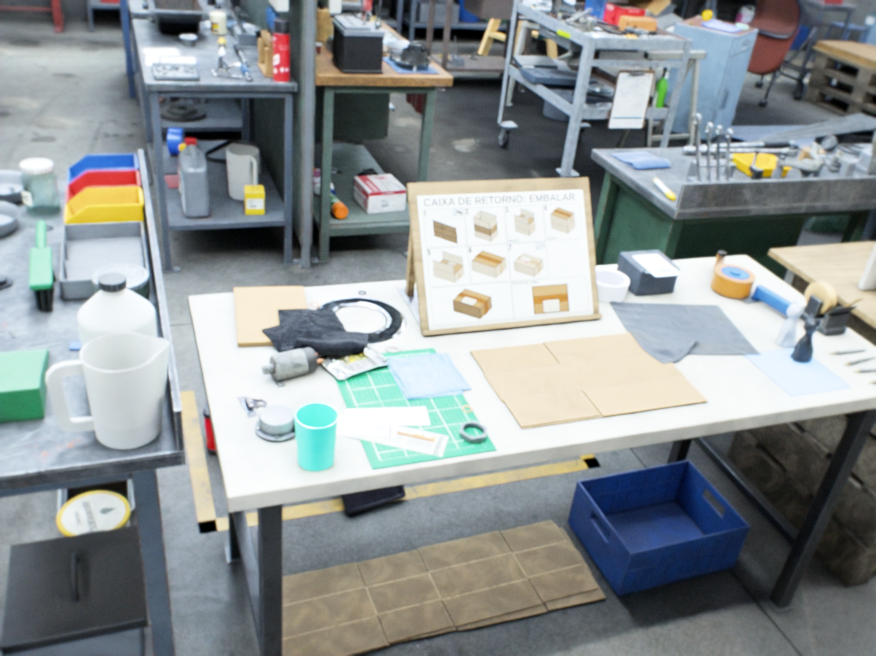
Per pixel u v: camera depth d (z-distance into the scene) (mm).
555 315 1972
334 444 1434
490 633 2145
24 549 1683
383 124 4255
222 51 3633
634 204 2749
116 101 5518
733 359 1916
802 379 1870
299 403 1600
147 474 1335
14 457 1246
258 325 1800
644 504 2607
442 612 2173
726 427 1721
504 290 1927
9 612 1552
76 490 2423
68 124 5047
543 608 2224
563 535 2468
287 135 3462
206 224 3545
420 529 2437
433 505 2530
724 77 5732
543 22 4764
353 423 1557
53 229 1898
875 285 2266
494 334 1900
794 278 2499
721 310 2118
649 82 4556
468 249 1897
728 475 2466
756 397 1788
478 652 2091
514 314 1936
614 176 2769
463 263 1893
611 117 4588
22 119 5037
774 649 2197
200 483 2505
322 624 2101
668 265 2140
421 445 1524
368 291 2012
